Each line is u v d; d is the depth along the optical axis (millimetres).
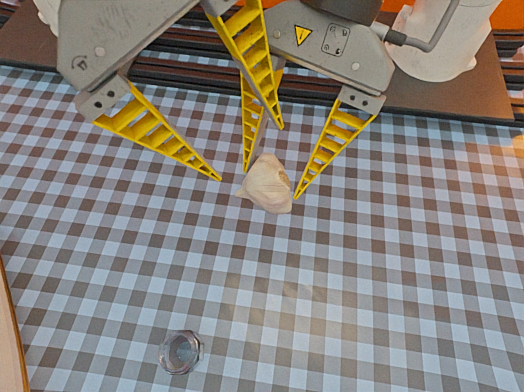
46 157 594
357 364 440
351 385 429
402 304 478
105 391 423
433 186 573
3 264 500
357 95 258
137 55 724
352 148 611
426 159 600
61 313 468
